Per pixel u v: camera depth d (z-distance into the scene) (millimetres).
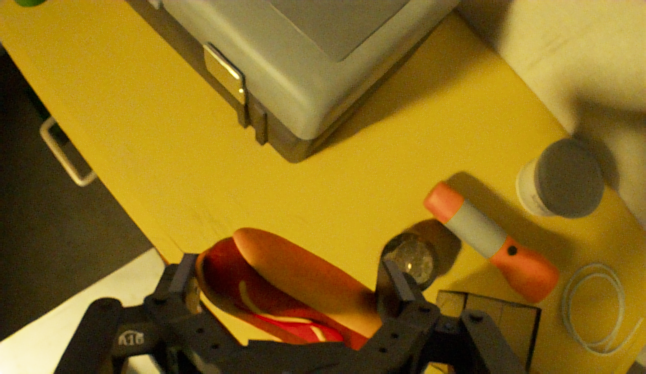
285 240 181
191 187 457
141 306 158
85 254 1248
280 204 466
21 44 460
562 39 441
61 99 455
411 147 495
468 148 504
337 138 486
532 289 441
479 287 477
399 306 172
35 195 1256
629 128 443
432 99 509
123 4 483
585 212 439
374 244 471
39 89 467
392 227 476
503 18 489
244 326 452
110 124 457
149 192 450
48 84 469
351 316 193
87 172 1291
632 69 392
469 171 499
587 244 504
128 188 462
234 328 451
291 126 342
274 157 474
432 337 161
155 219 447
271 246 172
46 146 1286
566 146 452
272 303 179
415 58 516
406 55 409
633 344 489
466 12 530
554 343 476
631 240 514
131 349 149
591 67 434
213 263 170
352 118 492
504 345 143
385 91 503
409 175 489
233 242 175
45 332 493
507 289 480
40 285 1212
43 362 486
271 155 474
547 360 472
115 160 451
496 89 523
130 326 147
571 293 488
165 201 451
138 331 148
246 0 308
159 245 456
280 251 173
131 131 459
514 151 512
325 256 462
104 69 467
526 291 446
